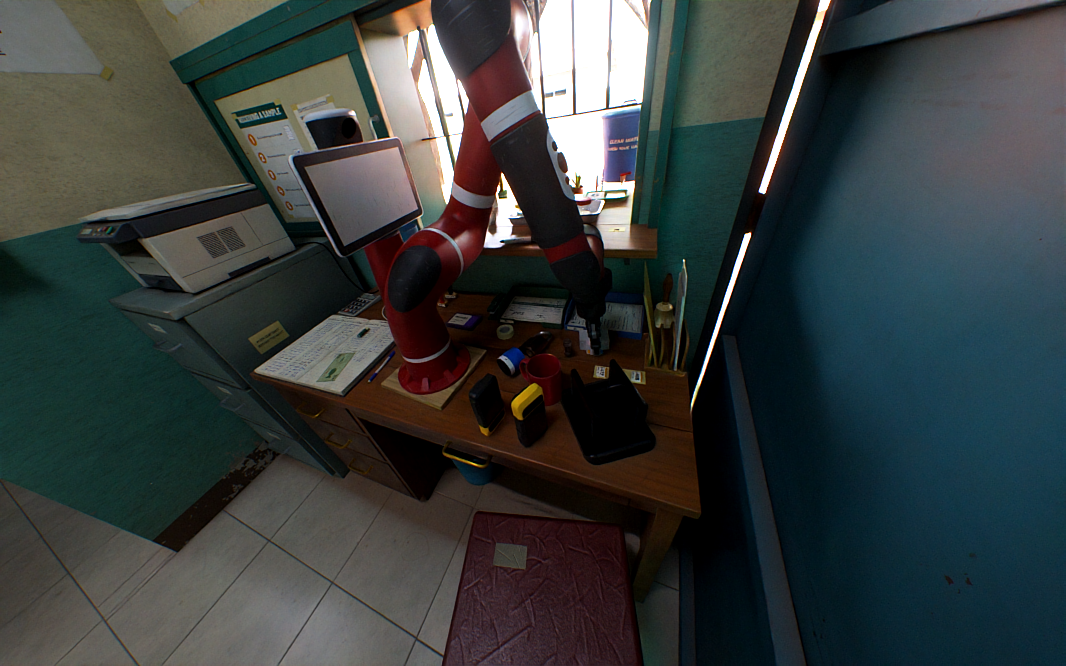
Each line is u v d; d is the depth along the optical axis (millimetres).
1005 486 206
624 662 544
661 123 652
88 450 1019
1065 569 174
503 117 393
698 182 727
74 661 1014
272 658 948
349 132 541
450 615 969
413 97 1010
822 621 359
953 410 247
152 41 1056
